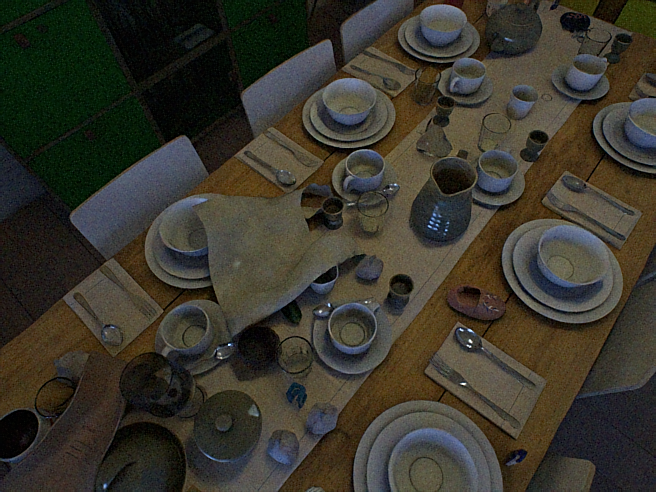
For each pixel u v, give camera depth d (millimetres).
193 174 1121
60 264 1824
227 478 733
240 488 725
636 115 1082
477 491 641
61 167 1634
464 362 819
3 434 729
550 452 1417
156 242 945
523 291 874
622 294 886
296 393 795
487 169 1037
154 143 1907
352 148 1106
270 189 1046
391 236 970
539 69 1244
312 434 765
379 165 1017
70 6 1342
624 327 937
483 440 732
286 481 729
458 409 781
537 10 1343
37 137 1500
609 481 1370
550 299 859
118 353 849
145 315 879
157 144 1923
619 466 1391
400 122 1149
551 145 1097
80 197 1777
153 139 1890
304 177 1054
